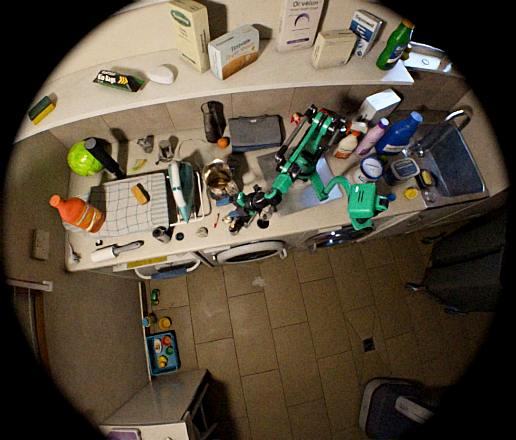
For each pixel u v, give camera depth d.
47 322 0.756
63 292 0.890
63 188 0.995
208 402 1.566
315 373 1.661
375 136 0.995
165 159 1.064
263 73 0.712
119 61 0.710
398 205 1.092
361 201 0.587
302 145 0.664
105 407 0.947
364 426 1.418
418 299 1.854
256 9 0.657
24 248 0.712
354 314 1.798
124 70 0.696
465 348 1.740
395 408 1.355
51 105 0.626
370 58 0.773
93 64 0.700
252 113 1.127
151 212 0.932
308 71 0.727
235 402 1.576
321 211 1.061
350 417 1.571
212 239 0.997
